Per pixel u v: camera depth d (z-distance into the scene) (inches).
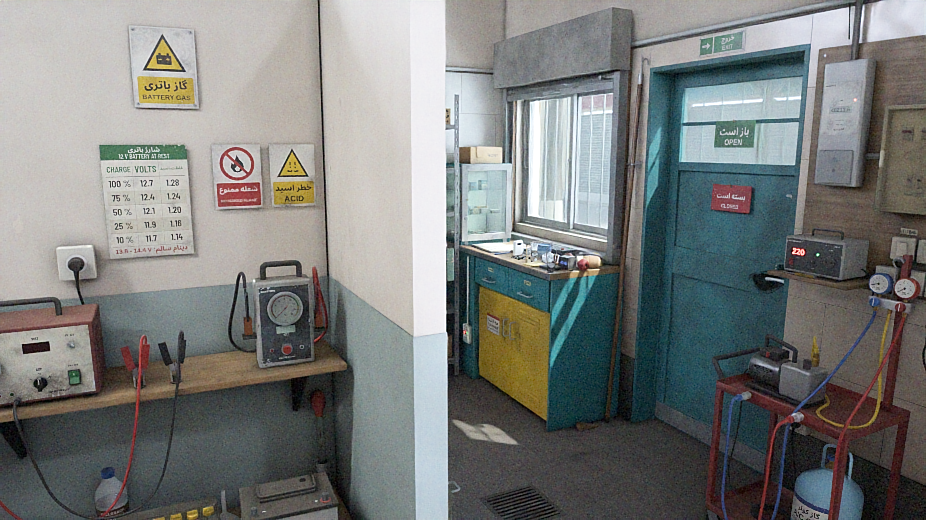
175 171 65.08
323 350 71.27
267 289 63.93
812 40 98.92
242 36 66.08
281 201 70.51
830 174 94.52
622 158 140.03
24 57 57.76
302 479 66.83
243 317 65.26
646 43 131.85
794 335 106.26
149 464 68.89
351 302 66.35
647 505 111.89
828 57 96.07
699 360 134.99
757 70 115.44
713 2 116.40
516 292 148.83
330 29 65.85
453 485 118.86
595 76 144.54
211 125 66.18
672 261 139.20
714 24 116.66
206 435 71.21
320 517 62.75
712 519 103.84
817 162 96.56
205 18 64.19
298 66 69.18
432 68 47.36
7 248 59.67
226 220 68.46
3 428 56.77
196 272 67.94
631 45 135.75
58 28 58.60
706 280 130.74
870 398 92.17
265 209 70.15
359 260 62.67
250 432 73.48
